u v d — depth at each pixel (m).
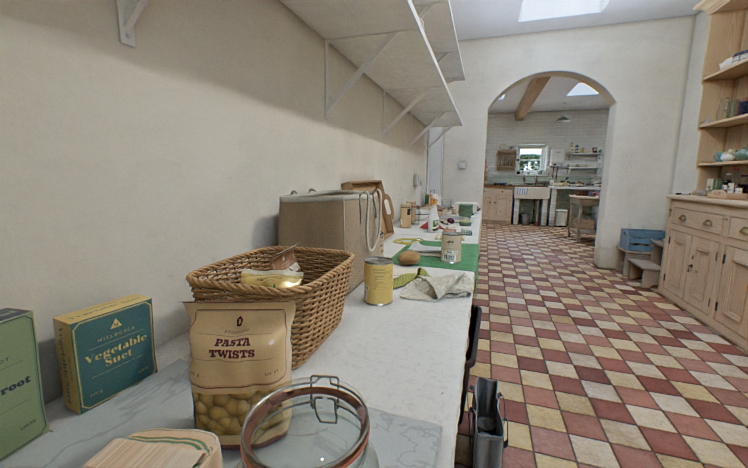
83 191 0.505
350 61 1.433
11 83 0.423
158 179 0.620
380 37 1.174
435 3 1.756
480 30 3.944
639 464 1.302
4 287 0.427
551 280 3.611
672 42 3.605
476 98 4.276
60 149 0.475
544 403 1.648
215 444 0.277
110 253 0.547
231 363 0.360
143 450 0.256
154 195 0.614
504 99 6.578
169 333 0.660
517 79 4.106
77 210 0.499
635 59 3.722
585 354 2.111
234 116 0.797
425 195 3.174
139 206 0.589
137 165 0.581
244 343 0.363
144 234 0.600
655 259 3.590
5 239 0.425
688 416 1.570
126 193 0.566
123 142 0.557
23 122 0.436
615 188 3.941
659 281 3.251
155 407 0.444
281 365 0.378
